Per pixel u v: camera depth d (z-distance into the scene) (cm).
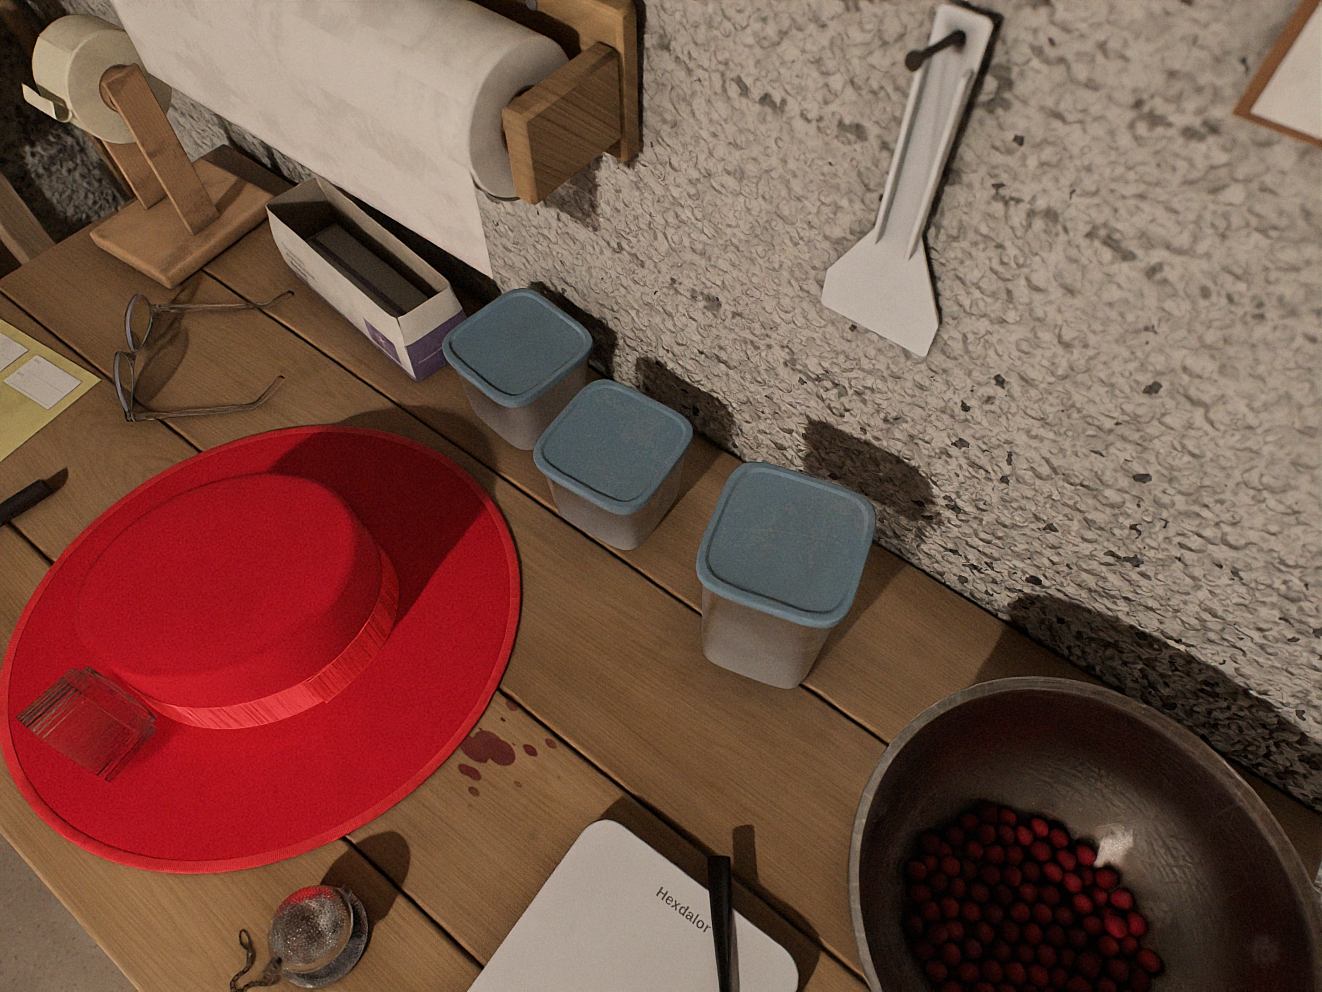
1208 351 42.7
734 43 47.8
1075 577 60.6
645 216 62.5
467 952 57.6
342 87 52.1
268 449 76.9
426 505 74.1
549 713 64.9
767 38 46.2
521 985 54.0
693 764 63.1
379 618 66.0
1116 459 51.0
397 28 48.8
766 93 48.7
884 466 65.2
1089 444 51.4
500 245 77.9
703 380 72.3
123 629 58.2
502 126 51.0
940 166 42.9
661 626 68.7
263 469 75.8
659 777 62.5
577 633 68.3
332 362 82.7
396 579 70.1
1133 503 52.4
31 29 109.8
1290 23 30.7
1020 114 40.7
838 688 66.2
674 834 60.5
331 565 61.0
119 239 88.0
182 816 60.5
